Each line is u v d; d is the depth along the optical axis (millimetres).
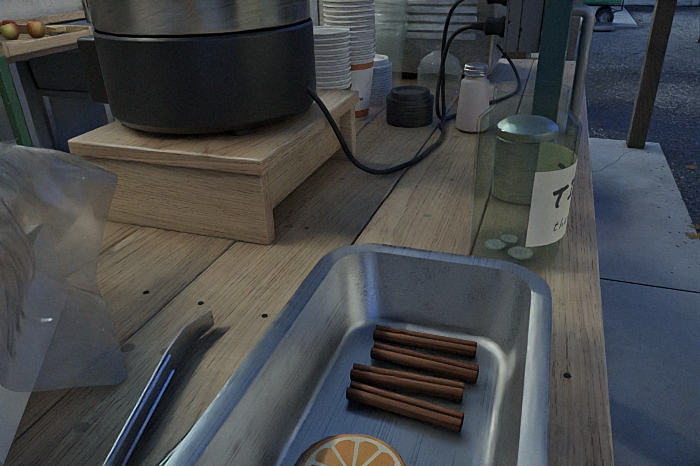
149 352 443
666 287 2153
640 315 1997
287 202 696
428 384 383
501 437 342
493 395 391
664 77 5377
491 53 1199
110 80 607
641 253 2387
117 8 552
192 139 609
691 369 1742
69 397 400
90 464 348
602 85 5147
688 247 2424
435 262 435
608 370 1747
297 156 676
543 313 369
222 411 298
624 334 1903
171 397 398
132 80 582
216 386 407
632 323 1956
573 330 455
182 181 596
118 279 543
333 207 679
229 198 585
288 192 665
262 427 327
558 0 798
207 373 420
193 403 392
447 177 757
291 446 353
